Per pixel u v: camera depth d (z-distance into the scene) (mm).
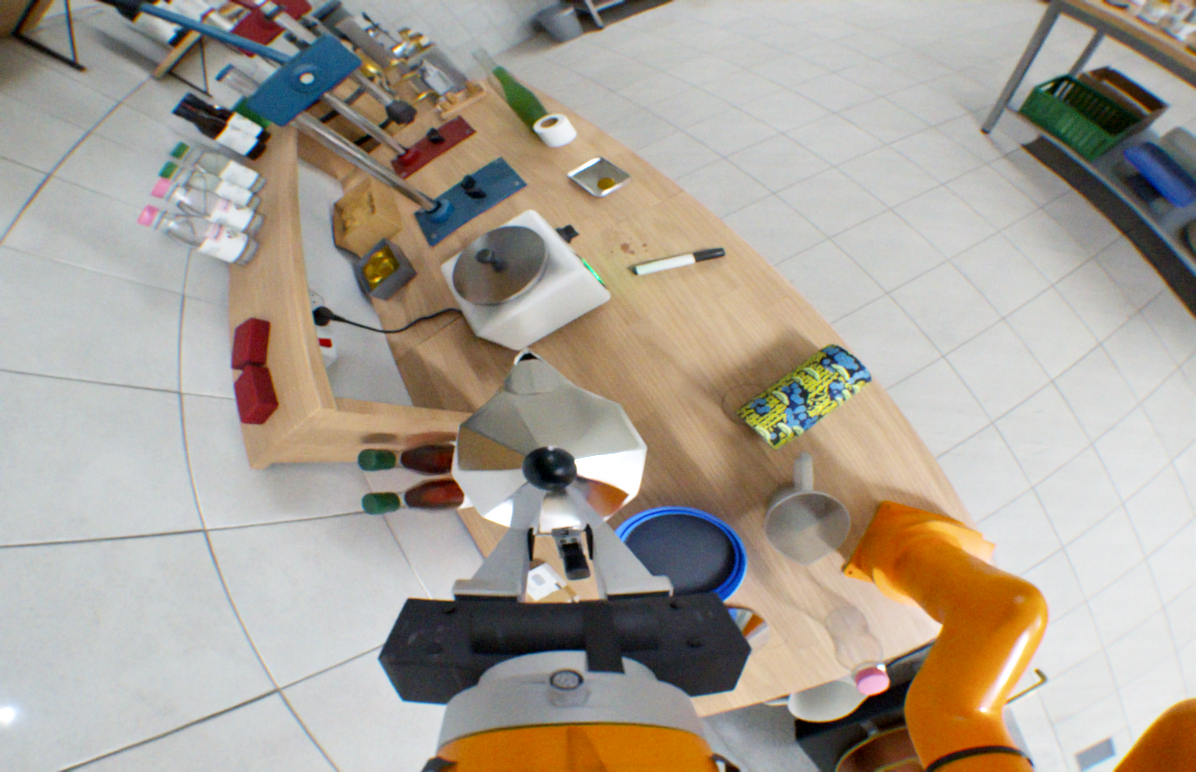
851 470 467
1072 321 994
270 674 234
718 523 497
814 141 1413
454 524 630
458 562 572
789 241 1396
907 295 1233
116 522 205
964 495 1072
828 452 481
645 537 530
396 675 102
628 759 58
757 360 527
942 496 422
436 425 526
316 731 217
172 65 416
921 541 353
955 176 1197
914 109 1273
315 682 261
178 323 370
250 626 254
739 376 531
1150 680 564
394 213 789
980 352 1121
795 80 1481
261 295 404
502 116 780
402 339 728
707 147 1565
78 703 90
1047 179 1044
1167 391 801
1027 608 169
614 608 129
